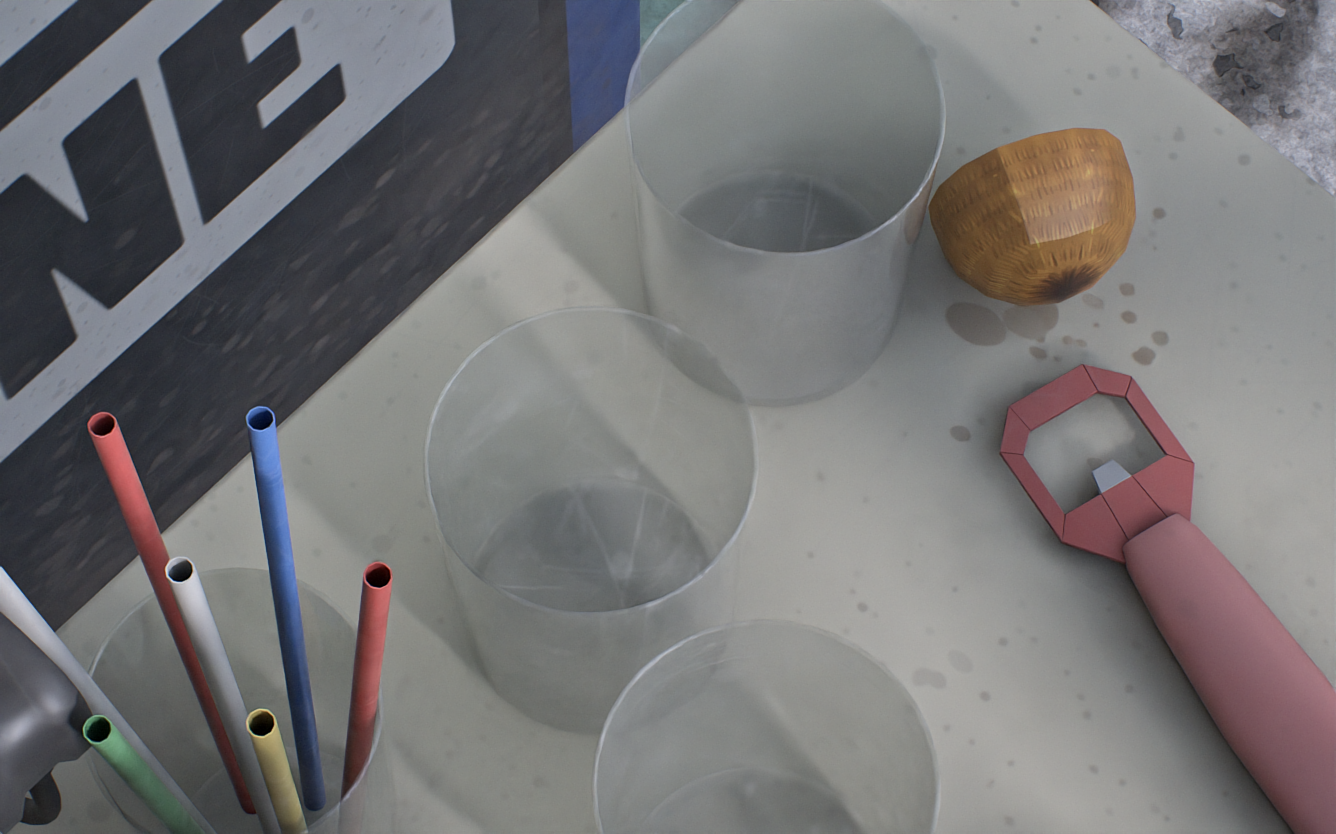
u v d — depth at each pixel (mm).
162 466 1564
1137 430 933
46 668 678
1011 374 940
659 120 970
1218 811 892
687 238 956
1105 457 930
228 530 922
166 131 1339
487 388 938
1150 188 962
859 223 958
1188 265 953
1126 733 900
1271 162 965
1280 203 960
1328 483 927
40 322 1367
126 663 907
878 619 912
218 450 1603
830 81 975
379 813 891
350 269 1577
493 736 899
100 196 1333
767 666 907
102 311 1404
